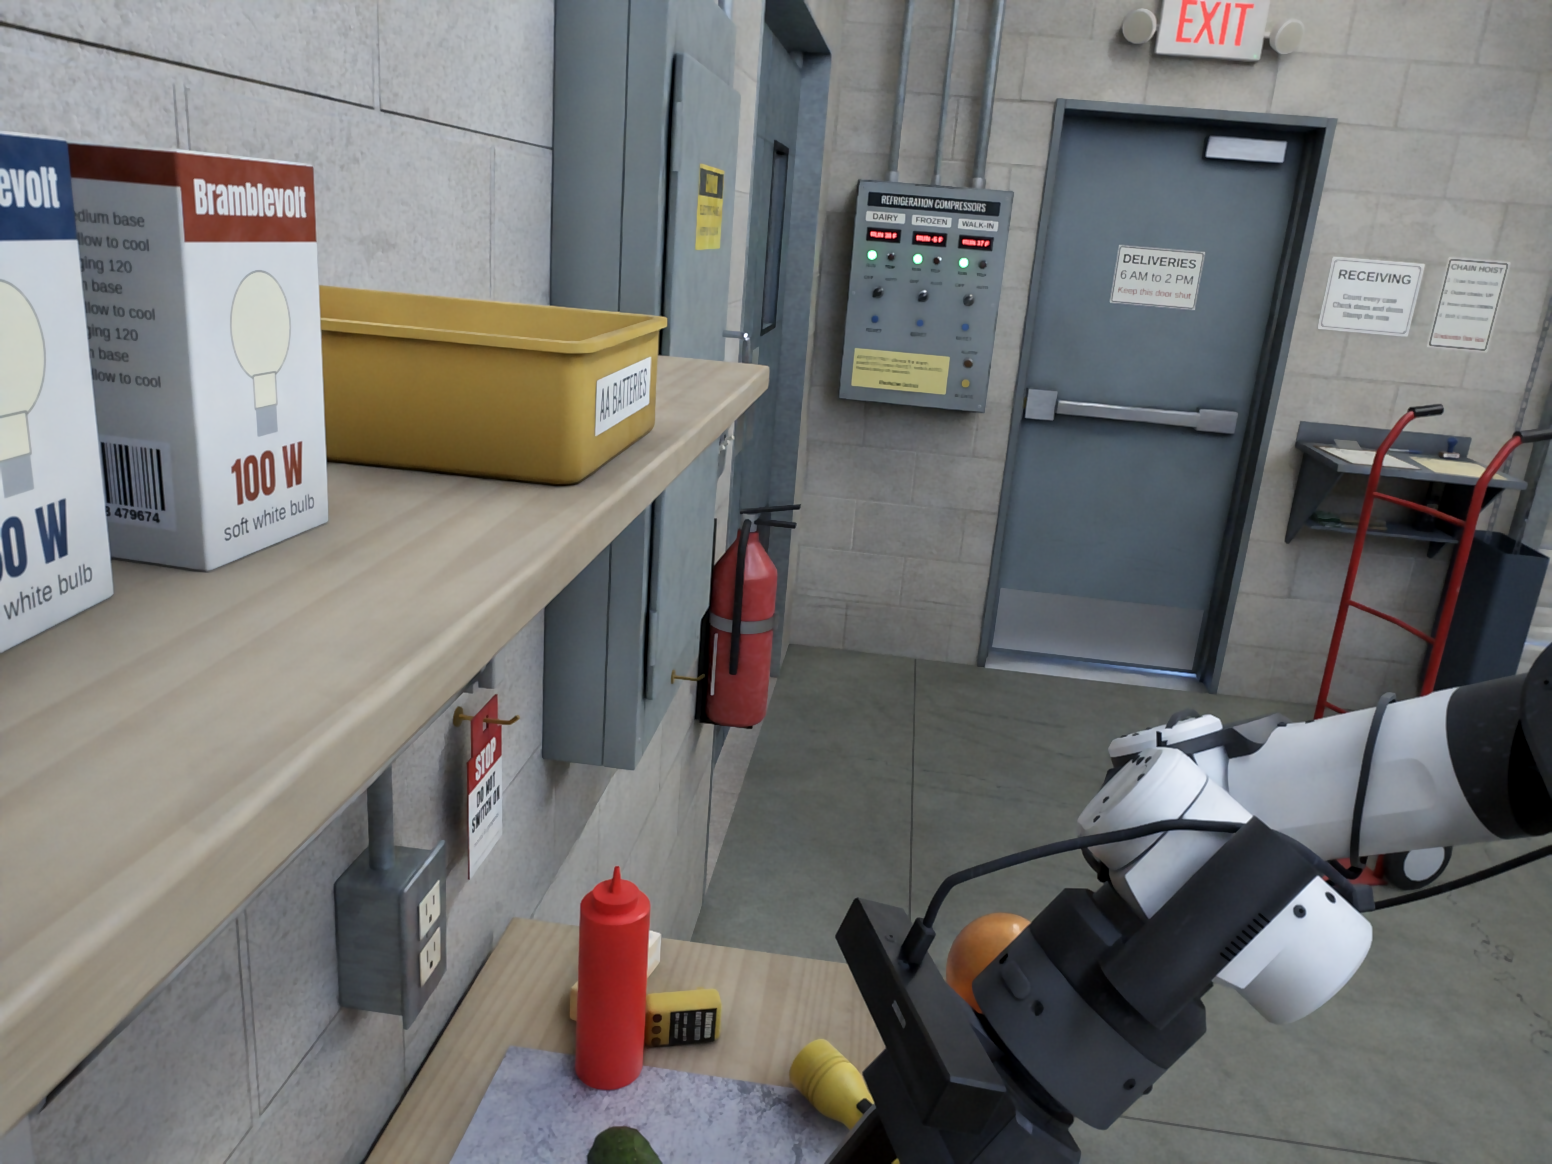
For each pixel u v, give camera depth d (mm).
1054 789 3481
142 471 332
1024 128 3858
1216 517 4313
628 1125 889
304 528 383
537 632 1185
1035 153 3877
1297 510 4057
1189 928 478
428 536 391
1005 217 3788
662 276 1109
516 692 1138
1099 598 4457
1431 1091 2326
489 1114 889
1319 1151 2144
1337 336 3934
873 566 4368
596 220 1076
